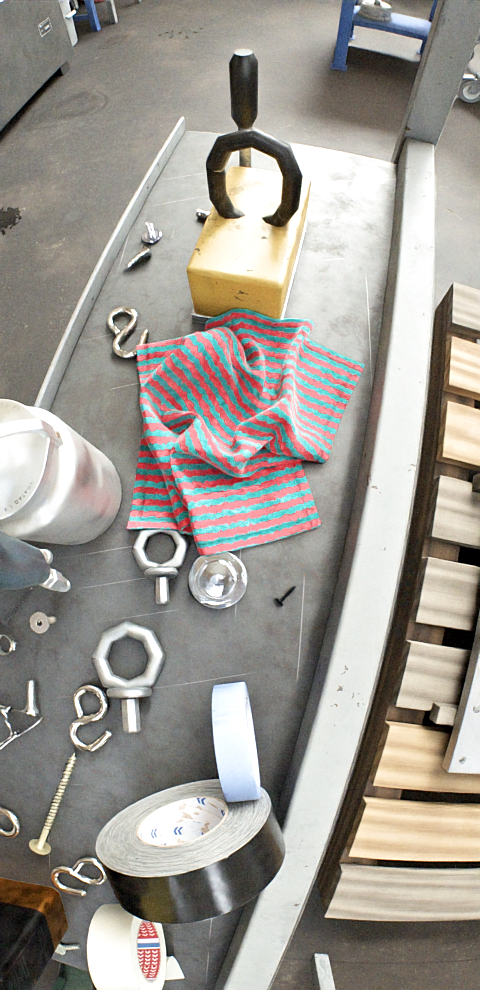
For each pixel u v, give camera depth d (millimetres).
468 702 698
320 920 730
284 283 359
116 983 193
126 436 409
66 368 429
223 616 365
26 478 243
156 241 468
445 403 941
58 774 325
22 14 1114
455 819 688
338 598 343
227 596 359
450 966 654
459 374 945
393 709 796
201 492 369
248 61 279
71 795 320
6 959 183
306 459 388
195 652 357
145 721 341
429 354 428
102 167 1334
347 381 418
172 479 371
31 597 370
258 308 392
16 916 237
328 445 399
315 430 401
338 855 722
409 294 390
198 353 371
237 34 1635
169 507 386
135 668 354
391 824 693
